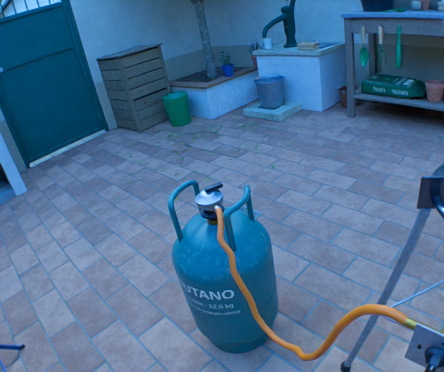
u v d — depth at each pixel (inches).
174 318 48.56
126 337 46.55
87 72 125.81
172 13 144.47
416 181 68.14
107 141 127.82
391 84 93.13
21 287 59.61
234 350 41.40
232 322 36.40
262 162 88.20
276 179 79.25
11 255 69.97
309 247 57.06
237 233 34.22
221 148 100.96
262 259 34.49
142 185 88.81
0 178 110.23
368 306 17.09
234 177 83.71
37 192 98.16
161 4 139.10
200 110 129.16
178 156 101.44
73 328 49.19
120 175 97.12
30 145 118.38
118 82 121.96
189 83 129.78
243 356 41.15
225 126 117.46
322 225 61.54
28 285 59.91
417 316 40.55
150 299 52.73
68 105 124.95
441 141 81.67
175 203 77.69
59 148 126.70
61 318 51.36
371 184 70.28
